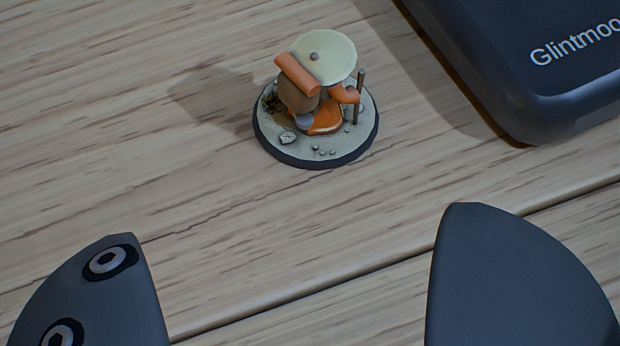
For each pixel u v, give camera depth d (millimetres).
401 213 331
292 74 313
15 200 330
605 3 336
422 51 351
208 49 350
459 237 111
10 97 342
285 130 336
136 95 343
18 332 116
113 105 342
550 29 333
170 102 343
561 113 325
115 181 333
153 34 351
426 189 334
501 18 334
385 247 327
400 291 323
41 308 114
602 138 342
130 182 333
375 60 350
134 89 344
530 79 326
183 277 323
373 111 339
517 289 108
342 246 327
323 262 325
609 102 330
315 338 317
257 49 350
